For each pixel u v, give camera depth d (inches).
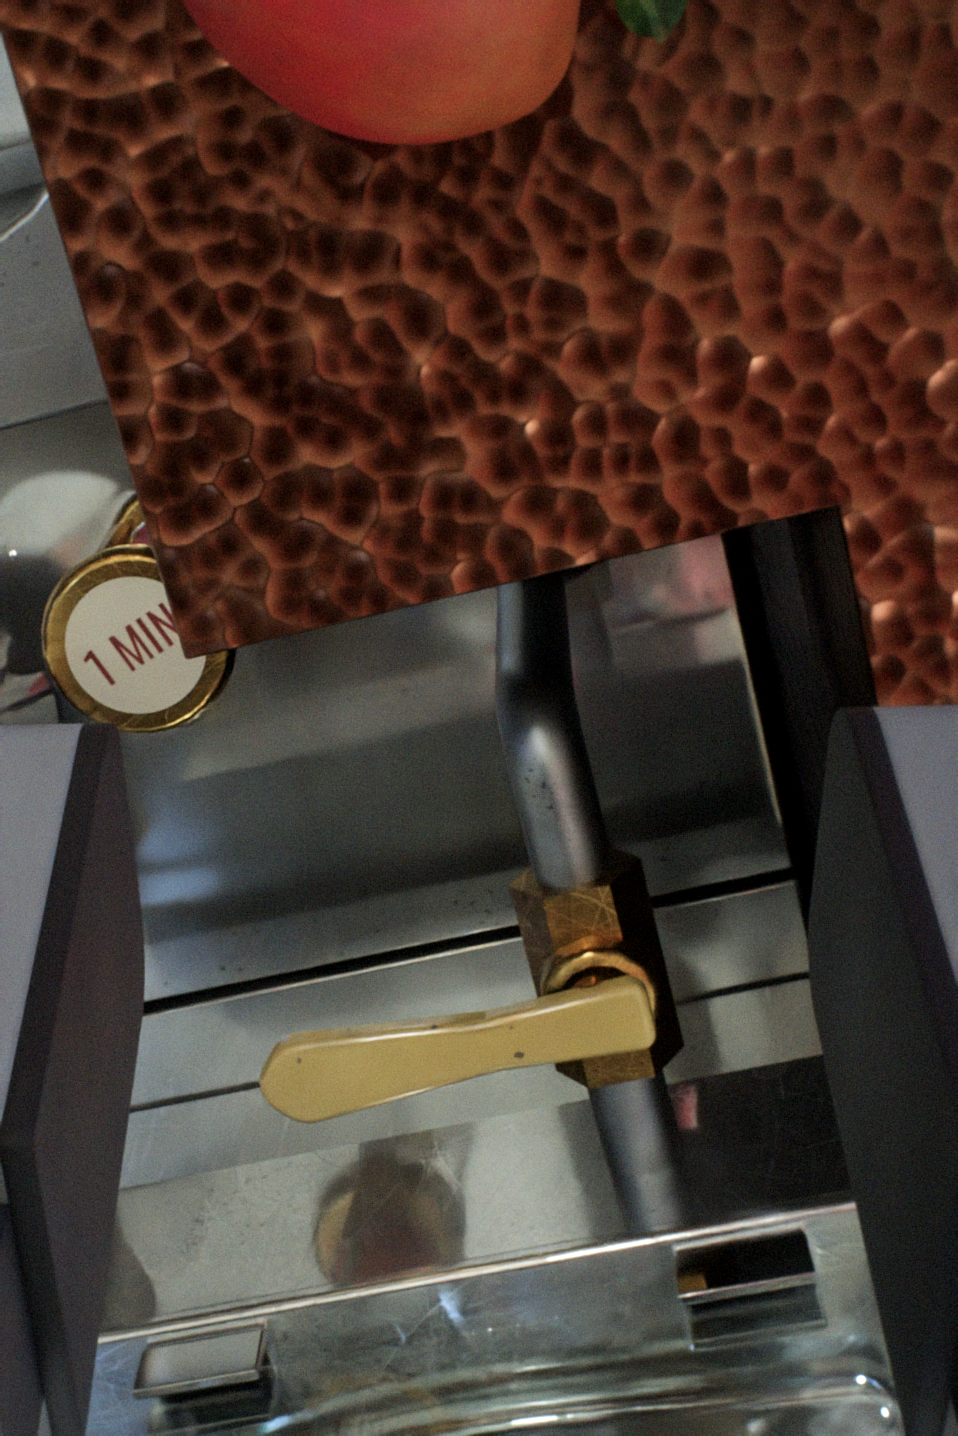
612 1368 16.56
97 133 13.42
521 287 13.47
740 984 24.54
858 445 13.58
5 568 23.80
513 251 13.40
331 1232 17.66
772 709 25.92
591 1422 16.21
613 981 15.95
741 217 13.20
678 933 24.42
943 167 12.99
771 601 21.04
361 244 13.48
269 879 24.71
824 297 13.30
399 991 25.00
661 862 24.16
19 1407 4.23
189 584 14.32
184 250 13.60
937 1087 4.13
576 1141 18.00
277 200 13.44
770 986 24.43
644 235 13.29
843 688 16.37
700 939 24.41
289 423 13.90
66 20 13.22
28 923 4.55
